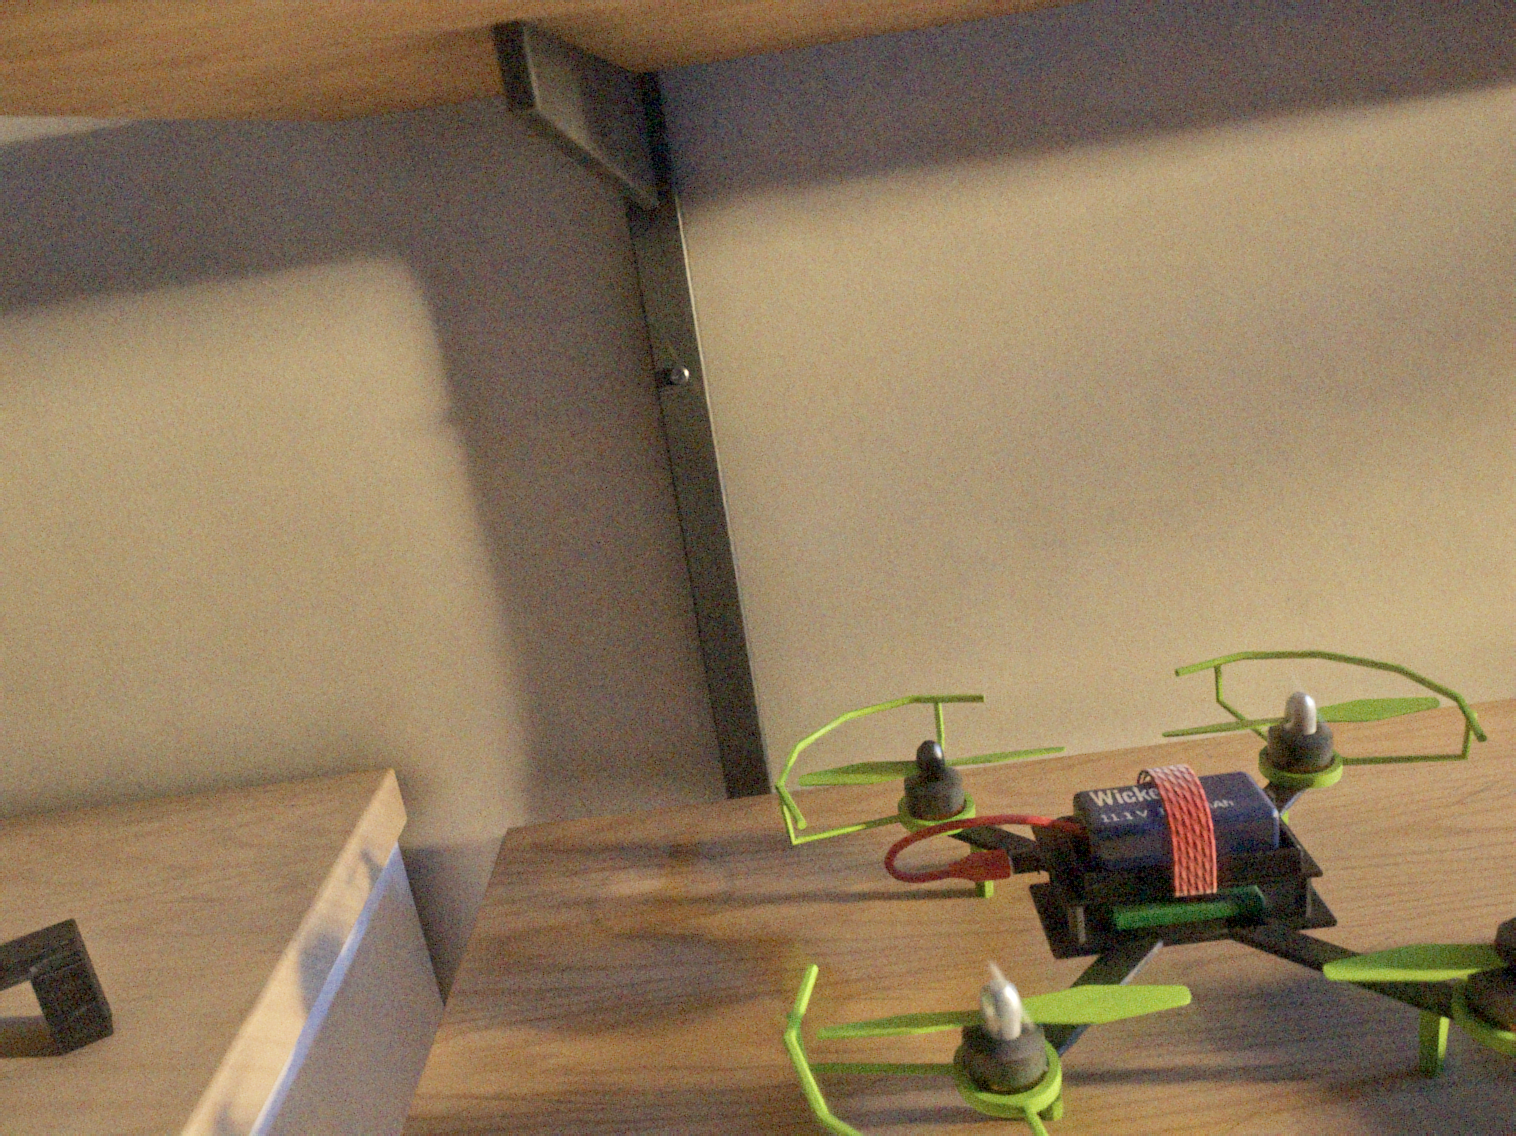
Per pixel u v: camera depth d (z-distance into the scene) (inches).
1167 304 24.50
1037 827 20.49
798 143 23.49
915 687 27.34
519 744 27.84
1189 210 23.89
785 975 21.23
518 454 25.56
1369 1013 18.43
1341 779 24.34
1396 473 25.67
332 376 25.02
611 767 28.03
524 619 26.81
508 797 28.30
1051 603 26.66
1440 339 24.73
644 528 26.10
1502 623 26.80
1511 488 25.77
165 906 23.34
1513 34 22.82
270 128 23.41
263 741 27.82
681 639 26.96
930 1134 17.49
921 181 23.72
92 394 25.15
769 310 24.55
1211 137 23.44
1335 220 23.95
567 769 28.05
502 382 25.05
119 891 24.12
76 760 27.99
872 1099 18.27
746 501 25.89
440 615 26.78
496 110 23.30
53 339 24.77
